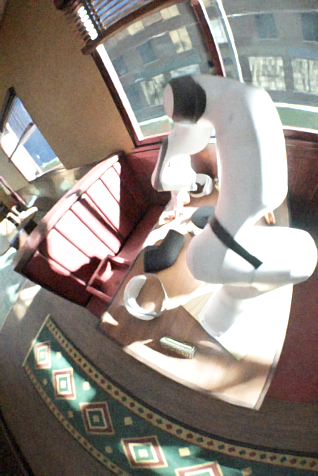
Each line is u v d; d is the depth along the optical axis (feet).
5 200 18.773
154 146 3.299
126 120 3.082
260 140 0.517
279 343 1.244
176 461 1.401
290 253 0.663
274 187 0.578
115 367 3.594
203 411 2.316
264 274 0.727
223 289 1.254
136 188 4.487
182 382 1.336
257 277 0.750
